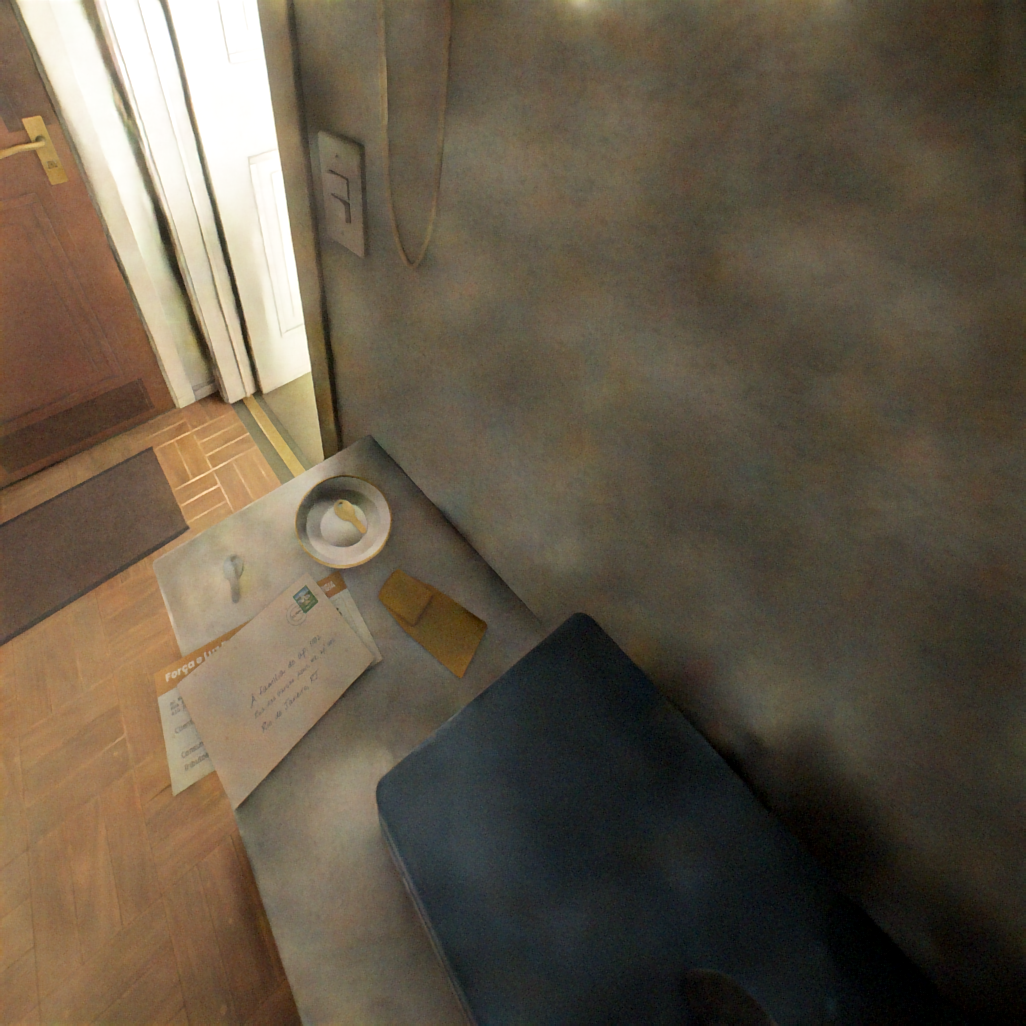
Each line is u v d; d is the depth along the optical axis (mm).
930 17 153
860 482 216
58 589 1340
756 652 296
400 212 434
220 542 585
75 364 1547
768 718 307
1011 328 163
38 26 1099
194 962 825
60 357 1508
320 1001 323
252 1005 787
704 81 208
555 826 268
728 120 207
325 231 579
